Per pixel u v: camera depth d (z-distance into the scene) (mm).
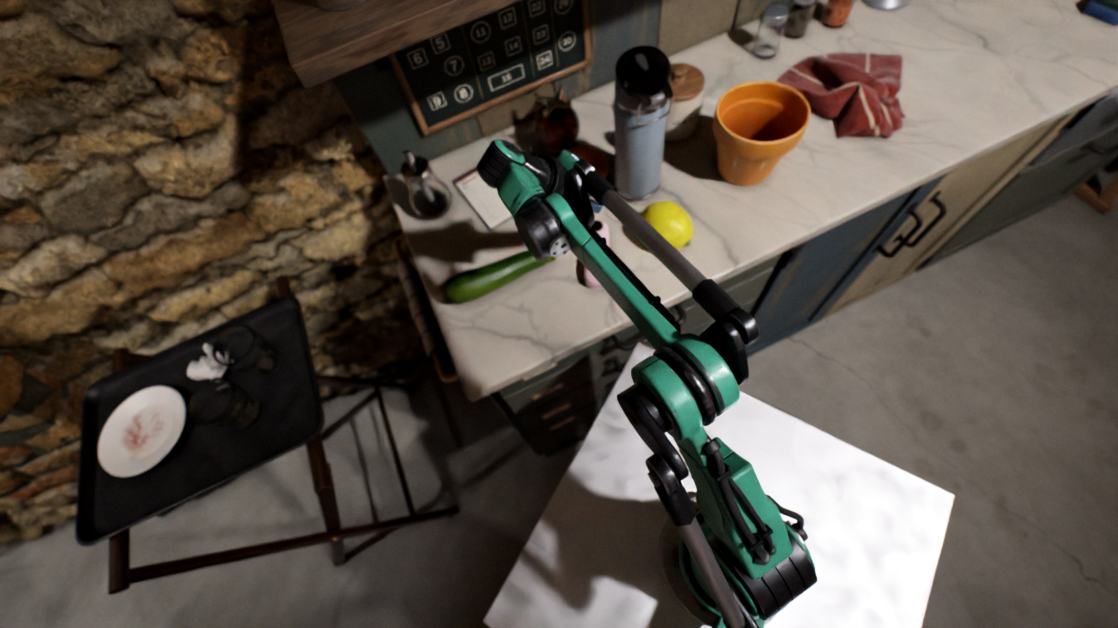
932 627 1229
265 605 1471
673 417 318
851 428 1473
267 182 951
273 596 1479
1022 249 1661
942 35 955
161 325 1136
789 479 627
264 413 905
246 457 869
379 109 853
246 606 1477
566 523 640
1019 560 1268
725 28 1037
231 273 1091
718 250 799
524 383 876
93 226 866
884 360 1553
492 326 792
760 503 369
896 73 917
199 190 882
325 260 1188
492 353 770
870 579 566
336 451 1667
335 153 947
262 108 853
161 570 858
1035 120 831
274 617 1452
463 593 1412
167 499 853
